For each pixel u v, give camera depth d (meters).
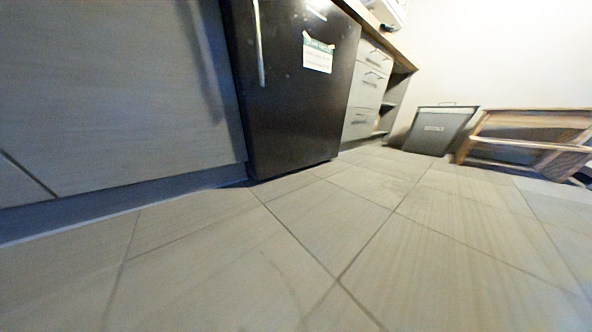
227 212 0.423
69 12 0.220
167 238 0.333
